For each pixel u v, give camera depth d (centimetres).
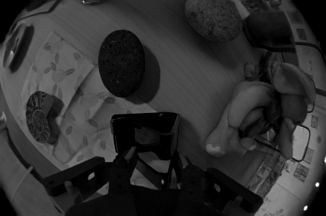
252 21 14.4
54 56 10.2
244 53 21.5
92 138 15.6
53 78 11.2
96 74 13.8
